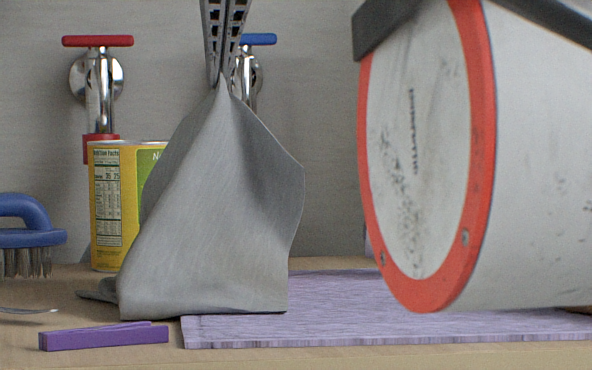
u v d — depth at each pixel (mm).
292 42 1486
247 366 912
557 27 462
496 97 489
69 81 1461
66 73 1463
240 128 1163
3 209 1267
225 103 1147
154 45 1470
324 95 1497
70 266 1401
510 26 495
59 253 1487
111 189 1334
